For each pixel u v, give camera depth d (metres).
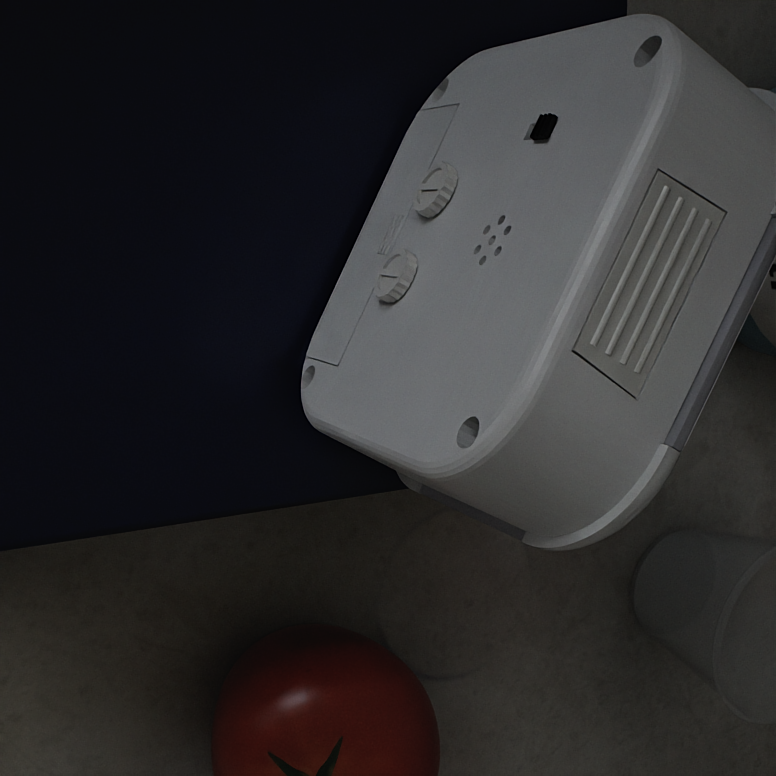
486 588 0.354
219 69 0.205
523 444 0.160
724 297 0.167
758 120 0.165
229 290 0.217
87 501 0.215
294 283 0.222
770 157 0.165
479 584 0.352
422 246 0.196
